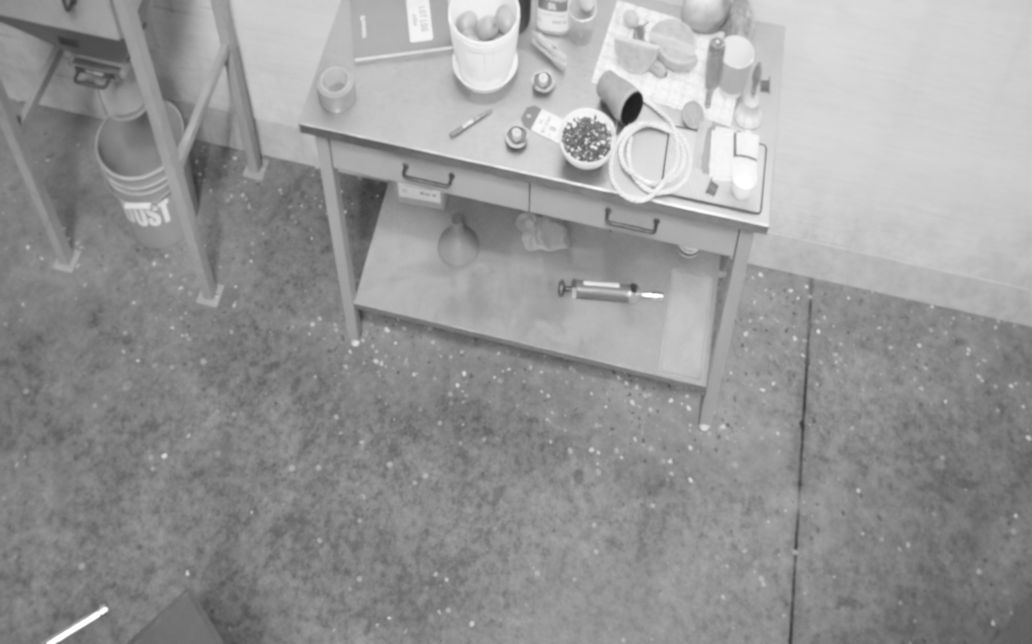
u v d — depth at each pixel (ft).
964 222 12.012
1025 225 11.843
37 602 11.208
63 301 12.891
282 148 13.763
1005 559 11.529
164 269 13.115
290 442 12.074
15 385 12.368
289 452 12.017
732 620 11.195
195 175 13.776
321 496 11.781
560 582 11.363
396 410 12.270
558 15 10.554
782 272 13.185
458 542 11.554
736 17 10.462
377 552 11.494
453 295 12.171
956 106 11.009
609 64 10.542
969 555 11.545
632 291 12.007
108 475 11.869
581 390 12.411
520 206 10.420
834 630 11.157
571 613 11.212
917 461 12.044
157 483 11.831
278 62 12.767
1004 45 10.416
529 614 11.202
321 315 12.838
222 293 12.966
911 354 12.674
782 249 12.938
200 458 11.973
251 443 12.063
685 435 12.162
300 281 13.055
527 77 10.474
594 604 11.258
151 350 12.596
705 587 11.354
